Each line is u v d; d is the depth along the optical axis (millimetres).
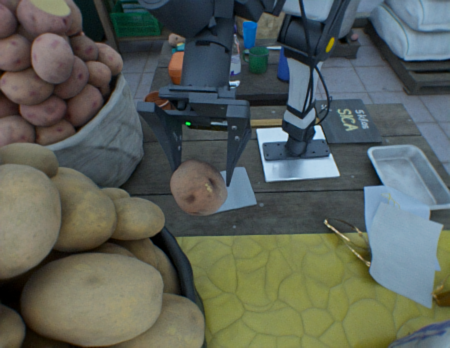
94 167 645
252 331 556
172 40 1252
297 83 596
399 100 2263
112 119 642
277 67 1164
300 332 553
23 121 530
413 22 2167
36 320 226
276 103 1115
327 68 2583
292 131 733
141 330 251
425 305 577
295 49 511
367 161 830
